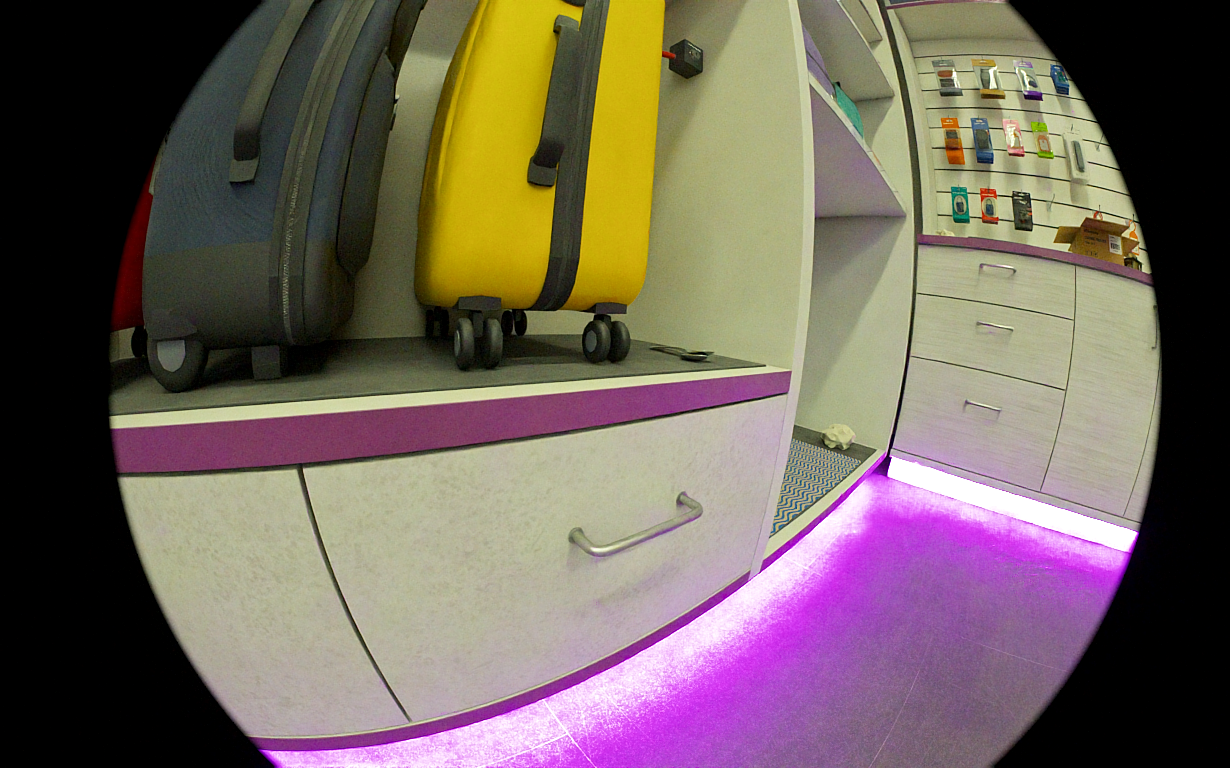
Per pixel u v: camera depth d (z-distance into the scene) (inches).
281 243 6.37
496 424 9.25
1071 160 19.97
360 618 7.17
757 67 17.53
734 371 16.60
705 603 18.35
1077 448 21.13
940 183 44.68
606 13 10.39
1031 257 25.53
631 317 29.37
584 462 11.36
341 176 7.44
